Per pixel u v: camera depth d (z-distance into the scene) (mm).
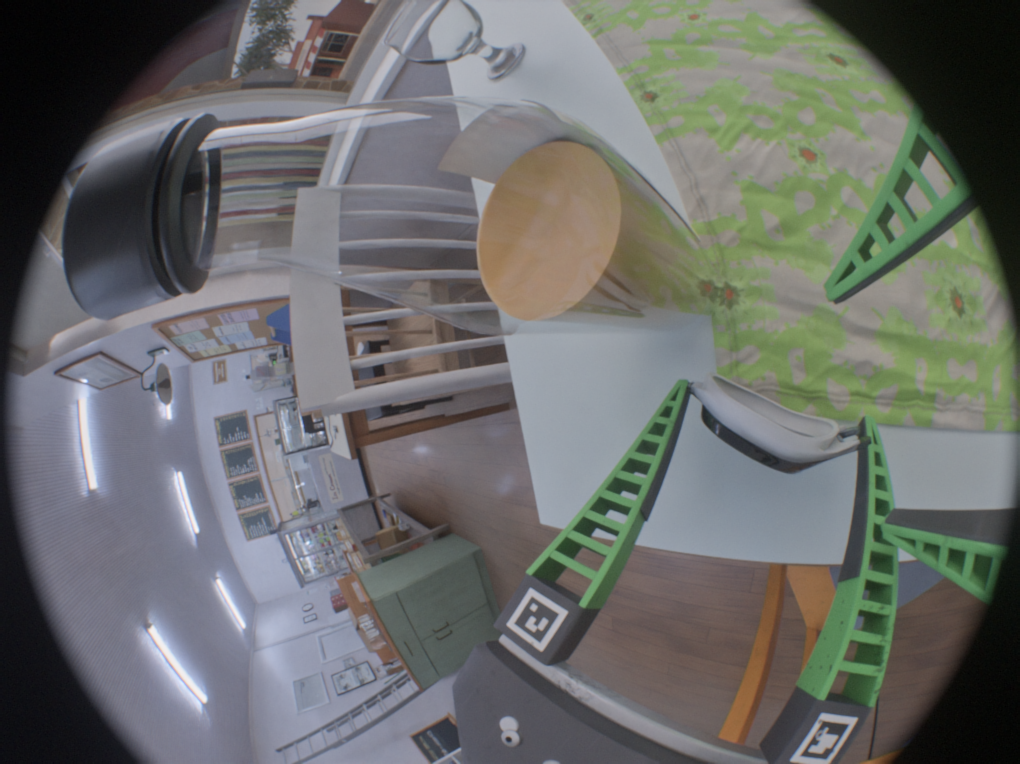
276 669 2709
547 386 178
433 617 1560
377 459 3553
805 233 57
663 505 134
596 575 76
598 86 90
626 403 141
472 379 433
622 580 1048
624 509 91
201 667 1237
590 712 51
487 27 109
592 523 95
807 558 76
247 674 2241
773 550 90
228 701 1261
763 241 73
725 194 76
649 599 956
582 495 174
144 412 1981
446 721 2315
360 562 1953
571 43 81
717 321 98
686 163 82
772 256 72
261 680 2311
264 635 3534
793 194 54
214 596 2712
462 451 1774
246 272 842
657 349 123
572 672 66
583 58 84
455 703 61
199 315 717
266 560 5070
